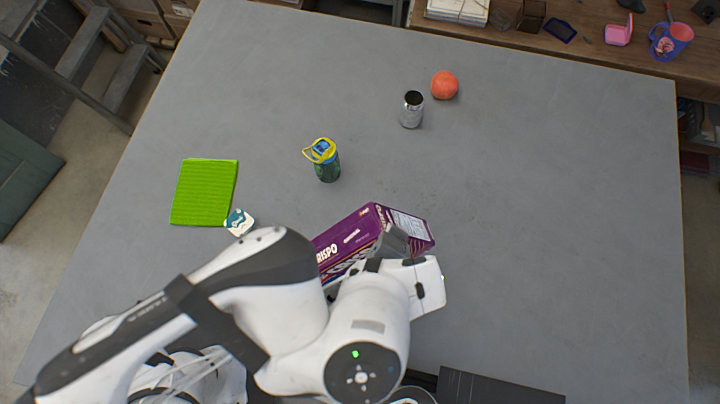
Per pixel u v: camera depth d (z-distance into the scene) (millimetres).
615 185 1169
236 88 1285
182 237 1109
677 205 1147
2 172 1829
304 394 418
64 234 1982
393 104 1265
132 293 1055
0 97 1850
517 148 1211
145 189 1160
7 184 1868
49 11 1996
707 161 2110
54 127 2173
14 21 1586
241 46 1345
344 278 487
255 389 932
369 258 517
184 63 1320
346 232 708
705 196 2064
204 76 1301
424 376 949
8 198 1900
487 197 1154
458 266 1083
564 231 1119
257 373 417
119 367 324
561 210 1141
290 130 1230
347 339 360
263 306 386
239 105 1262
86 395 309
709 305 1867
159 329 343
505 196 1155
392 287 461
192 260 1087
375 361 359
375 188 1163
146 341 337
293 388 401
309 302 407
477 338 1018
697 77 1405
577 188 1165
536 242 1107
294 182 1169
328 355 360
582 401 966
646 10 1514
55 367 316
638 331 1024
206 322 363
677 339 1017
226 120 1242
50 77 1752
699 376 1758
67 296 1051
